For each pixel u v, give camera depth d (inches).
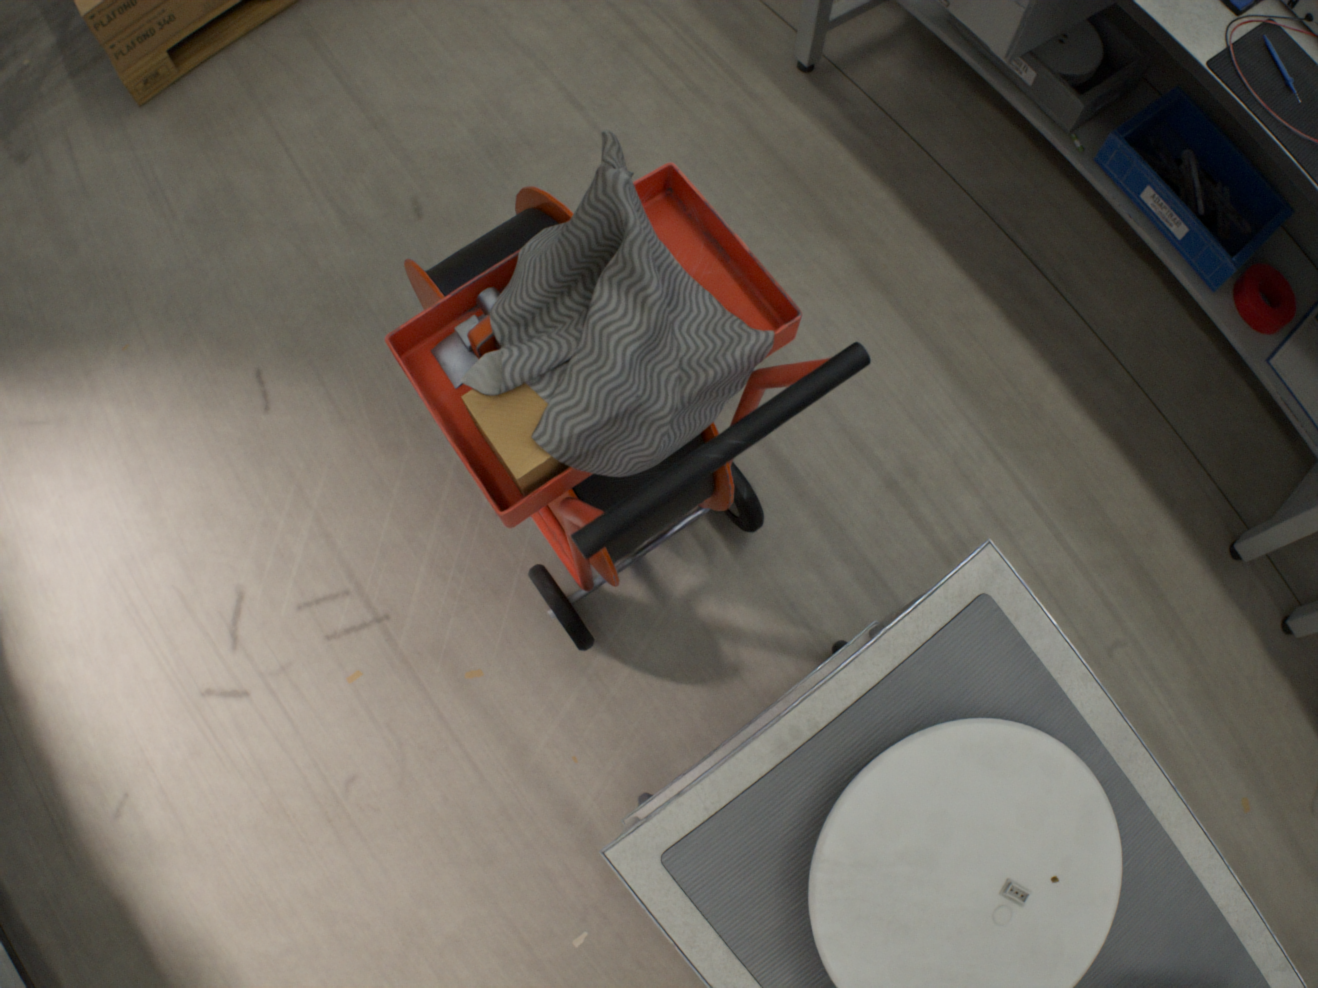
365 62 86.56
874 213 81.35
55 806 67.06
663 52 86.36
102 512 74.04
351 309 78.87
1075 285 79.68
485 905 66.01
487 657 71.05
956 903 33.61
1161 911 36.25
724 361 40.65
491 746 69.26
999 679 39.29
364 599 72.19
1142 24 46.38
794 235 80.64
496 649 71.22
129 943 64.16
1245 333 70.43
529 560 73.05
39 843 66.10
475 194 81.87
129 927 64.54
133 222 81.97
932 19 78.87
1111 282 79.85
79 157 84.59
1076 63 73.61
